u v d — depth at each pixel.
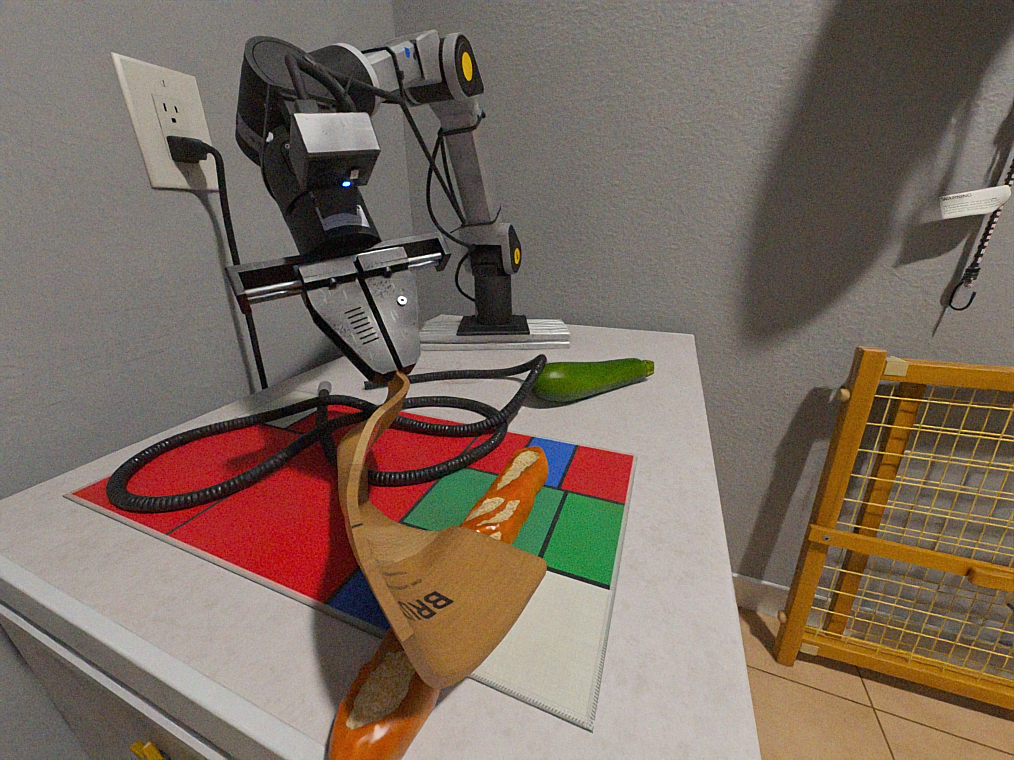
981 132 0.579
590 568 0.265
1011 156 0.576
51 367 0.422
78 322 0.438
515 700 0.195
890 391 0.727
